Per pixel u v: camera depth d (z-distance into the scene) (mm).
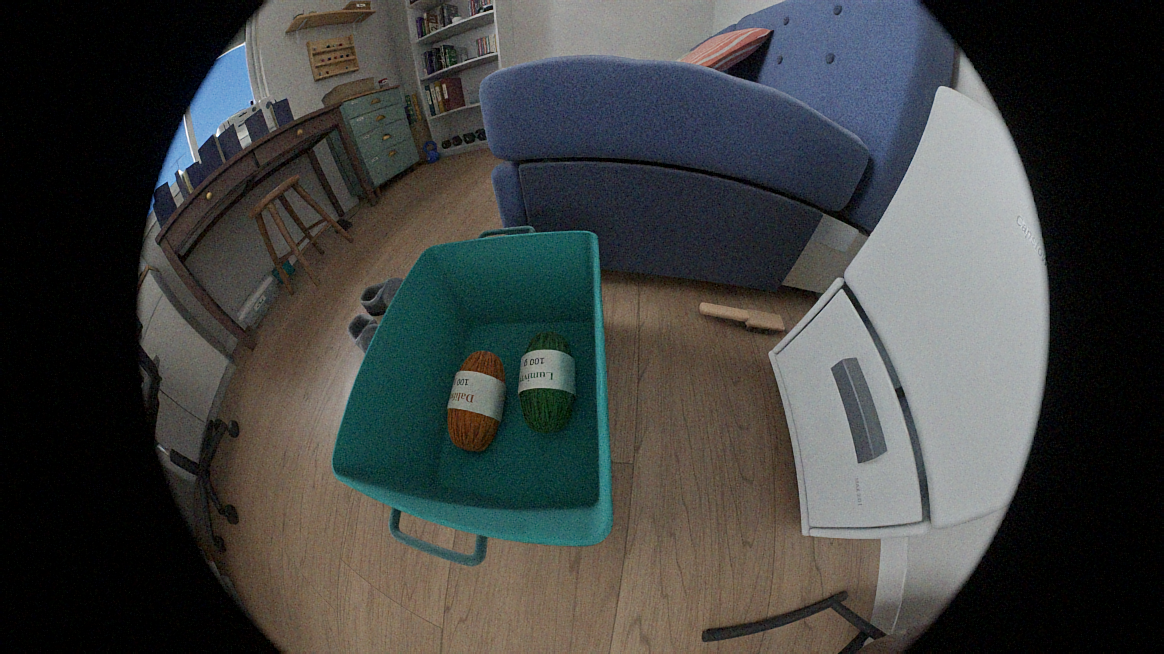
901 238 103
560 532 121
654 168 300
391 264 602
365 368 176
